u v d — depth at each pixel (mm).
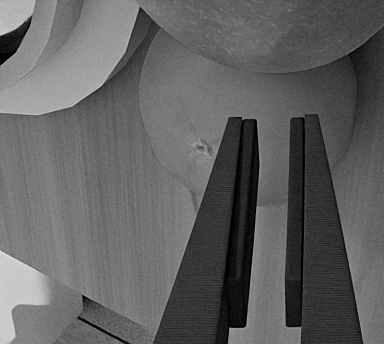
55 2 291
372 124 274
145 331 1965
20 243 439
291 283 97
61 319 1941
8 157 408
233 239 104
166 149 259
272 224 323
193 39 205
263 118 235
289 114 235
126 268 393
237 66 206
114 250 392
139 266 386
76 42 320
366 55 263
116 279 402
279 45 192
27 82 349
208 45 203
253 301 351
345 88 244
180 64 245
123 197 370
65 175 387
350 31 193
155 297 391
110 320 2032
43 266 436
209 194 111
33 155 395
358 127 278
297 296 98
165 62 250
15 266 1730
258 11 186
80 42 319
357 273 308
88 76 326
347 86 245
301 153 116
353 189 291
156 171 349
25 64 316
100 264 404
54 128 376
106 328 2060
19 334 1814
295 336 345
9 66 322
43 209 411
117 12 301
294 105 235
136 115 340
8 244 447
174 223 357
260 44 193
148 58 260
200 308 94
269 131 236
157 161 346
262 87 234
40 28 302
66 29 310
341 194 295
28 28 322
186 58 244
